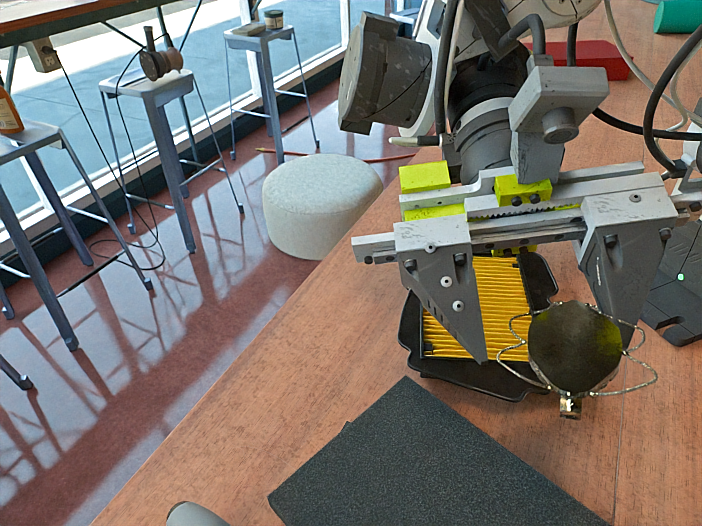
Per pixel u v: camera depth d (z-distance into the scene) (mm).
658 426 364
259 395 397
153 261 2318
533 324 258
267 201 2241
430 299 269
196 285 2168
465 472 324
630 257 255
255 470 347
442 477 321
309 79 3989
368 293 492
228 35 2674
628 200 264
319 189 2193
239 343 1885
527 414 376
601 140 754
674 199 271
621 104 868
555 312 261
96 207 2505
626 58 359
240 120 3346
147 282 2125
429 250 269
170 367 1801
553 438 359
